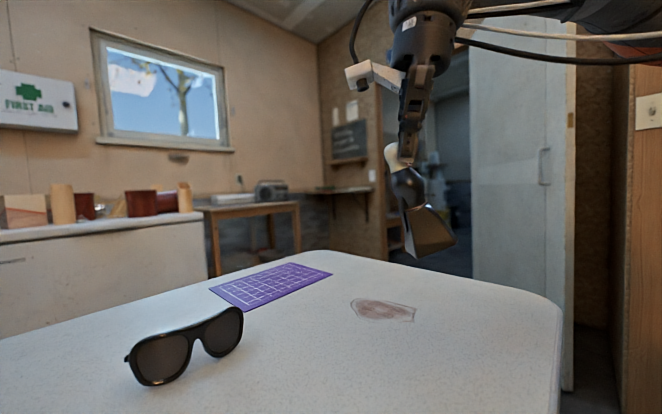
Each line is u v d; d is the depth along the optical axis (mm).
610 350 1310
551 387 253
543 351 306
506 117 1393
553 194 1074
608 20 322
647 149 848
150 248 1382
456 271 2580
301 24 2675
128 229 1328
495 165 1535
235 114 2360
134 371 270
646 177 855
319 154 3113
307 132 2975
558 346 315
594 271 1478
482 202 1722
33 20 1493
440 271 2604
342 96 2824
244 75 2419
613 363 1219
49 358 343
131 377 298
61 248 1146
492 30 310
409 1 284
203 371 302
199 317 436
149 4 1888
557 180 1048
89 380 297
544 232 1136
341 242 3030
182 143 2022
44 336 400
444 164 5281
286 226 2740
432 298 461
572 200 1009
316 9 2464
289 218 2768
